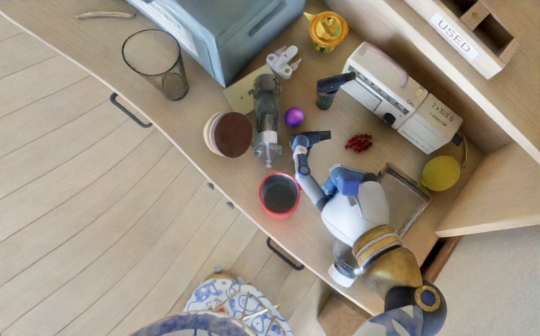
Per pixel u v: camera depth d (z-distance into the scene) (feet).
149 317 3.492
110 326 3.281
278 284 4.580
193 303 3.254
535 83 1.501
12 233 3.037
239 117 1.958
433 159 2.807
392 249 1.399
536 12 1.592
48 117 3.318
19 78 3.258
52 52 3.428
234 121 1.931
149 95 1.846
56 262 3.155
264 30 2.126
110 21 1.779
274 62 2.350
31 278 3.048
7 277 2.968
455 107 2.943
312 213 2.392
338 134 2.591
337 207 1.375
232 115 1.912
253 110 2.264
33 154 3.210
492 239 2.430
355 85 2.513
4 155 3.104
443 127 2.586
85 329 3.176
